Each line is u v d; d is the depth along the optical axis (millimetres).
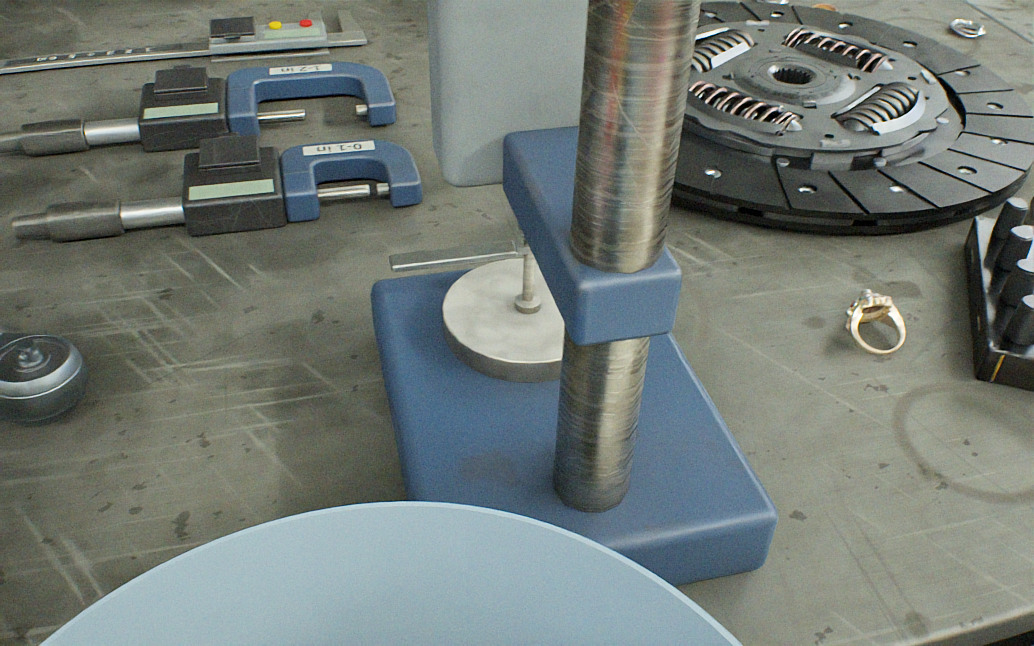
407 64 613
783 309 414
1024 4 742
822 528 318
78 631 108
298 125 541
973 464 343
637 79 195
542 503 285
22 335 342
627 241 221
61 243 441
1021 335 370
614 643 127
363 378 371
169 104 514
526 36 268
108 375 369
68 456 335
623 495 286
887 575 304
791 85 538
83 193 476
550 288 251
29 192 476
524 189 265
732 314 410
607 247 222
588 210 219
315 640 137
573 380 254
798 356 389
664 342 348
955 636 288
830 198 455
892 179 472
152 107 511
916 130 502
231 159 455
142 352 381
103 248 438
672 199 471
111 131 502
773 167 480
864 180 469
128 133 505
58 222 429
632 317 233
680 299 418
